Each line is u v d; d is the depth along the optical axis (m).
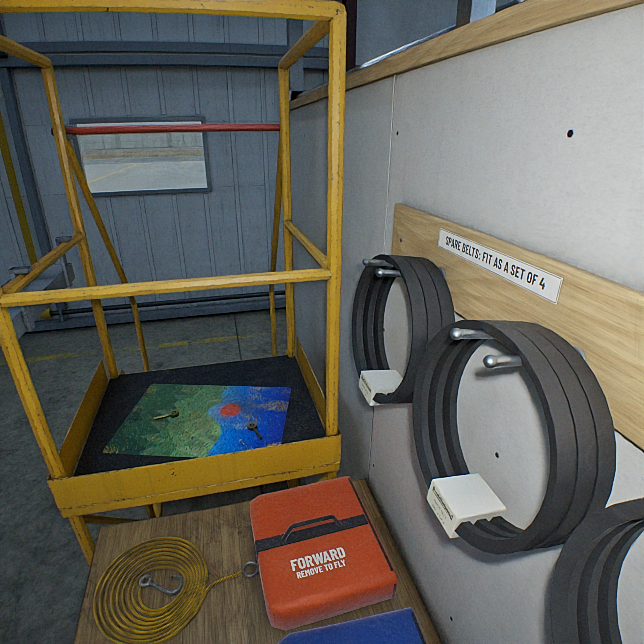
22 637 1.483
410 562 0.875
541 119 0.406
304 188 1.529
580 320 0.369
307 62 3.626
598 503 0.327
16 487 2.191
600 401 0.333
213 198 3.982
